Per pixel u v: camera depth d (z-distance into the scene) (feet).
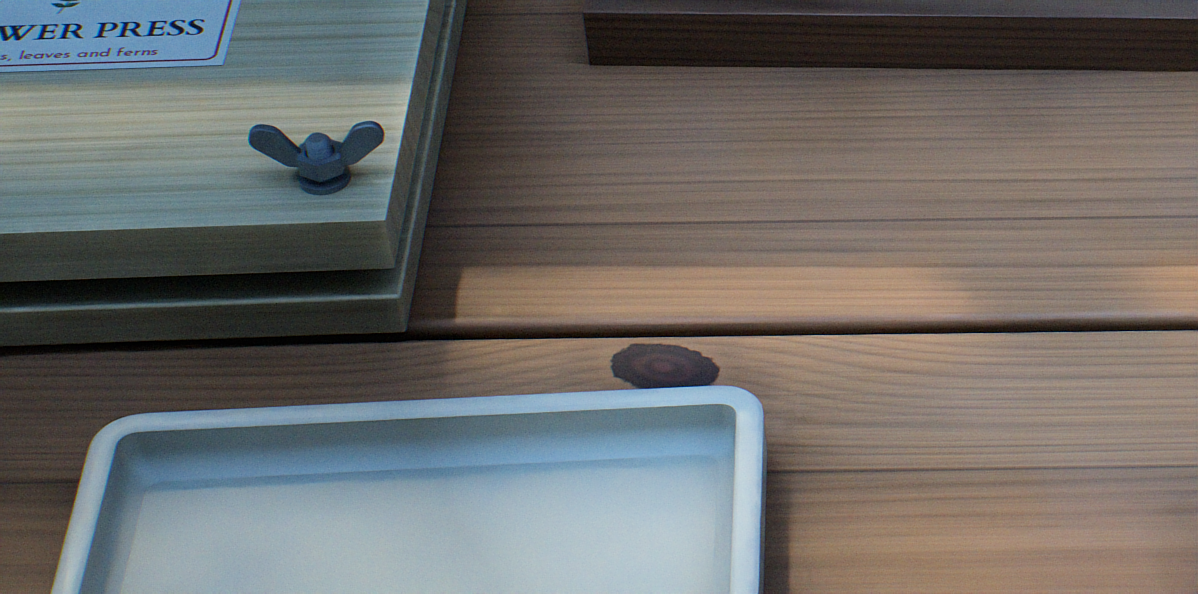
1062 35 2.817
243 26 2.675
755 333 2.586
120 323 2.529
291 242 2.488
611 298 2.601
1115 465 2.453
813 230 2.669
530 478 2.412
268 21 2.680
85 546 2.302
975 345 2.558
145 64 2.632
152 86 2.610
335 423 2.408
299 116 2.580
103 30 2.668
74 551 2.297
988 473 2.445
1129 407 2.503
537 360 2.543
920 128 2.776
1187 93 2.815
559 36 2.878
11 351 2.549
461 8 2.867
